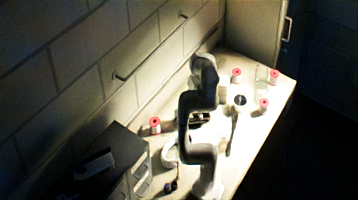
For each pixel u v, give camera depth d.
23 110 1.387
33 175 1.527
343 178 3.103
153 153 2.016
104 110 1.801
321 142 3.330
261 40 2.558
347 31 3.033
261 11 2.454
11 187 1.446
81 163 1.565
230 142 2.080
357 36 3.007
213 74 1.647
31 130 1.449
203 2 2.340
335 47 3.153
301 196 2.970
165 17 2.021
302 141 3.324
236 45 2.695
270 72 2.395
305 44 3.293
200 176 1.784
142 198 1.842
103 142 1.747
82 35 1.531
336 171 3.143
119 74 1.819
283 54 2.690
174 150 2.037
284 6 2.363
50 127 1.531
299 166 3.151
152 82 2.098
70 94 1.574
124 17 1.726
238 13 2.559
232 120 2.199
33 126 1.452
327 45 3.182
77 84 1.592
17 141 1.406
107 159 1.642
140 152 1.724
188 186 1.901
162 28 2.026
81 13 1.494
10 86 1.308
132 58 1.872
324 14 3.072
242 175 1.967
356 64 3.122
